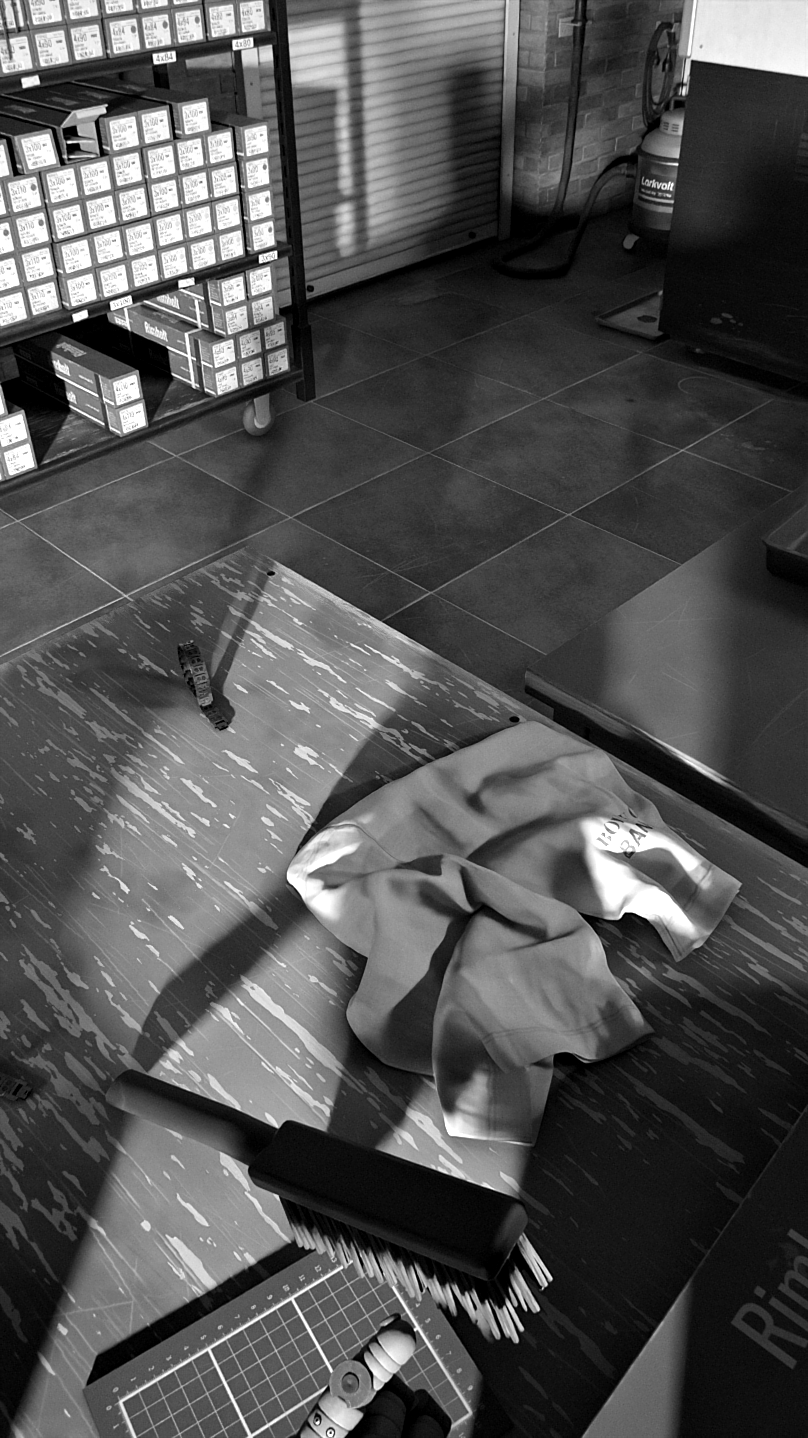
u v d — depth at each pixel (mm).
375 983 726
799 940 790
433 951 771
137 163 2518
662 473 2996
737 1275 539
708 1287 535
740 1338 516
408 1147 675
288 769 940
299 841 875
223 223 2744
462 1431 552
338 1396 419
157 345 3073
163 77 2992
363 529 2796
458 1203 539
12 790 926
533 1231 634
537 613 2498
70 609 2548
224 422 3291
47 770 944
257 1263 623
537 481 2973
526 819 878
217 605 1131
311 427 3252
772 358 3355
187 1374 574
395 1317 432
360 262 4133
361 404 3368
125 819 898
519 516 2831
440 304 4017
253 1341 587
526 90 4291
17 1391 572
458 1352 581
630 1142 675
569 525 2793
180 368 3042
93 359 2827
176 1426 555
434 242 4349
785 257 3176
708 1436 485
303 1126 619
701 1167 661
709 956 781
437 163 4180
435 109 4051
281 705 1006
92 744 969
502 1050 687
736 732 950
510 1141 667
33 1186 659
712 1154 667
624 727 966
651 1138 676
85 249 2521
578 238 4404
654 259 4370
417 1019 738
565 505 2871
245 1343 586
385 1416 426
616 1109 692
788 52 2869
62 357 2845
